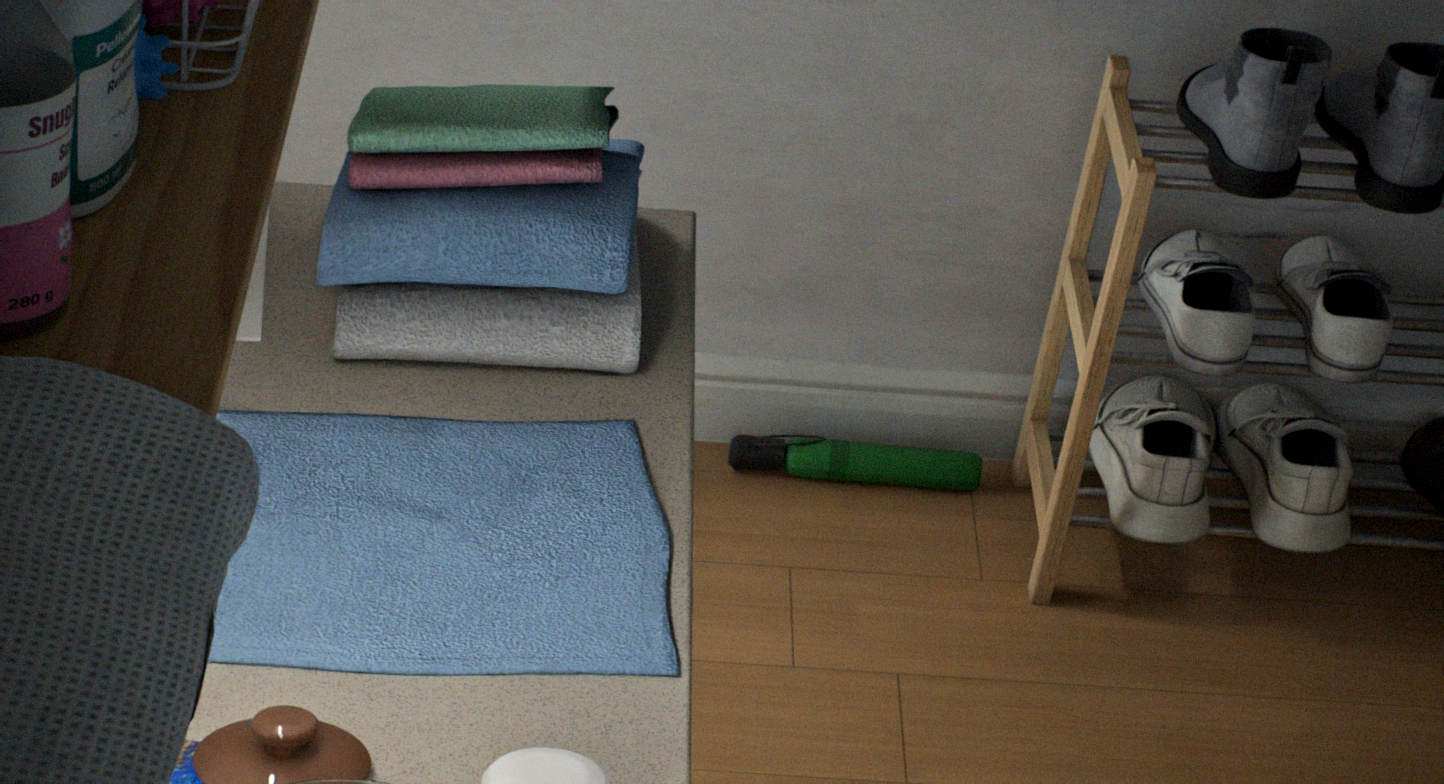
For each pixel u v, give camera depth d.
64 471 1.297
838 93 3.584
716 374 3.788
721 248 3.703
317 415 2.261
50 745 1.154
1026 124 3.607
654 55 3.556
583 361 2.321
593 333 2.329
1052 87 3.579
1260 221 3.681
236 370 2.312
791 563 3.641
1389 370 3.487
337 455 2.222
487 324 2.321
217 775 1.902
